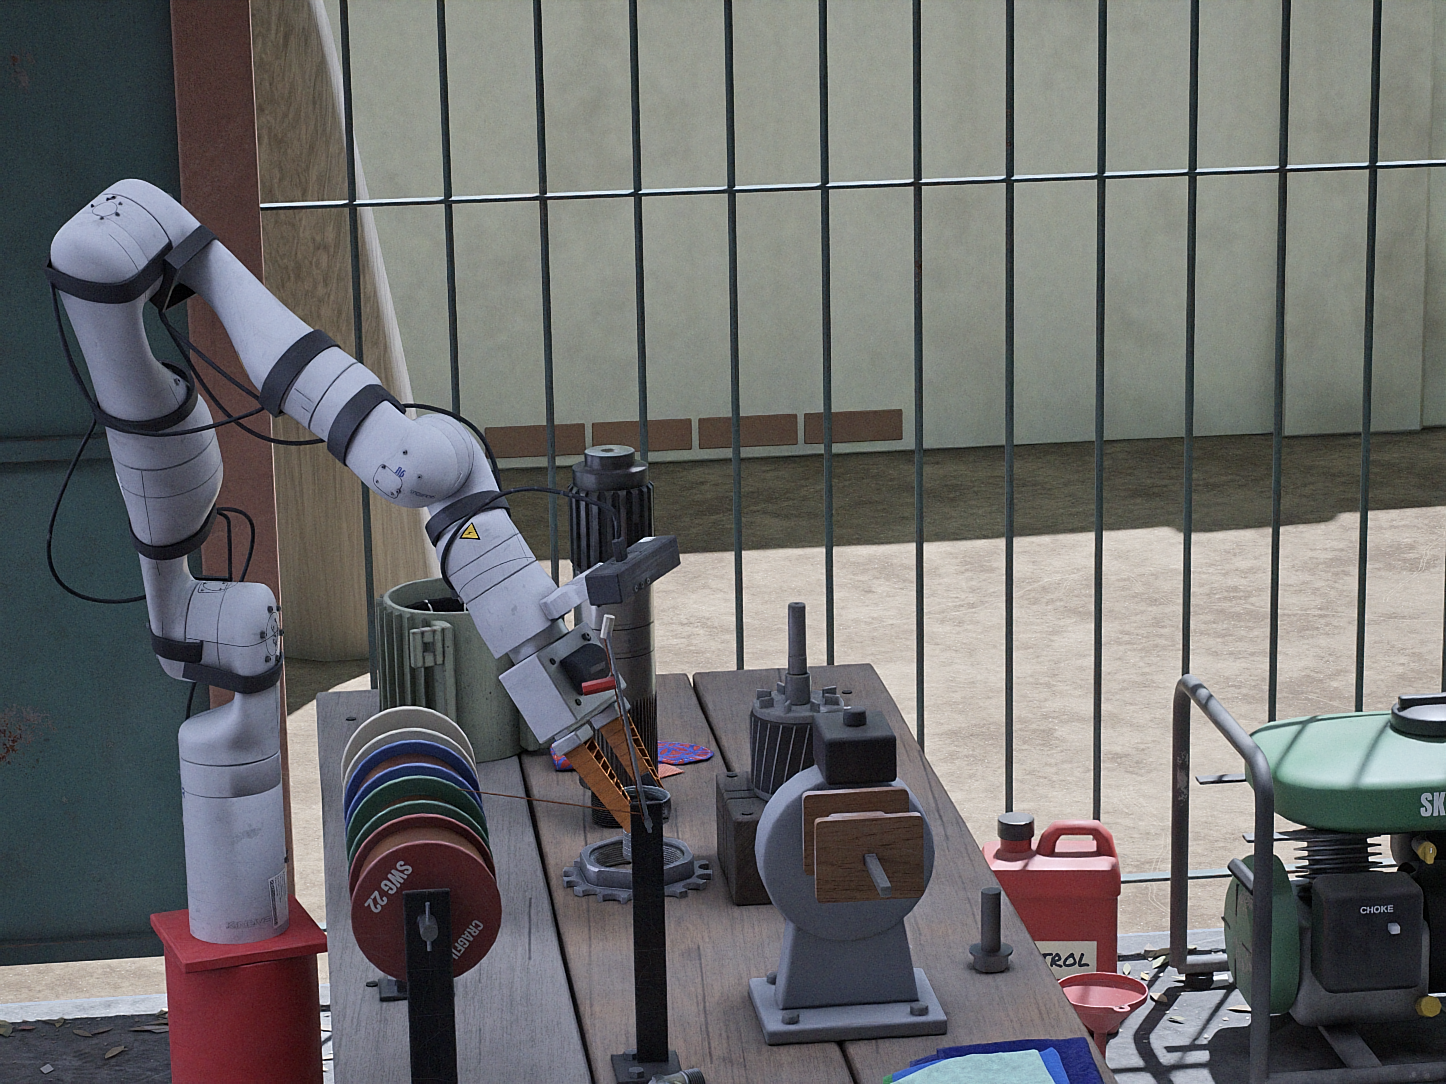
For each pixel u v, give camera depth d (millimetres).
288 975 3309
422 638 3373
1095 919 4752
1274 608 5006
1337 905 4532
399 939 2472
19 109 4636
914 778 3372
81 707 4842
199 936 3318
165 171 4679
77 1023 4905
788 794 2745
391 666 3444
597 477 3158
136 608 4818
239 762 3264
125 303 2980
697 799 3324
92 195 4675
